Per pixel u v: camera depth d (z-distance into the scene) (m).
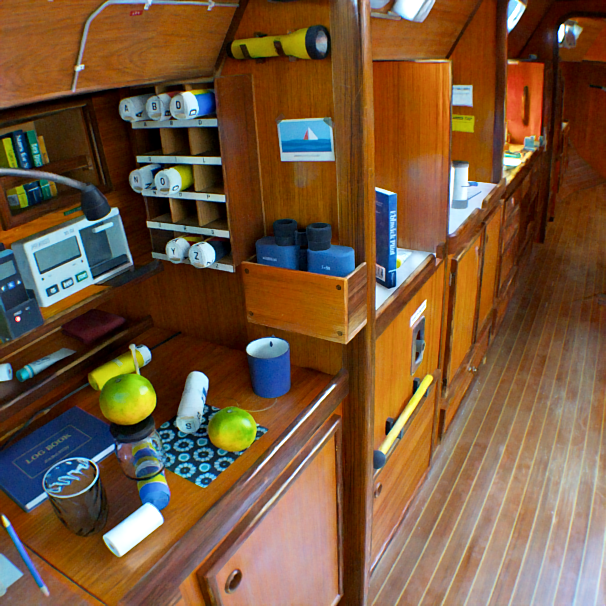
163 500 0.747
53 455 0.846
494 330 2.526
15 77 0.581
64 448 0.863
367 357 0.997
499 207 2.084
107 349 1.179
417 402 1.396
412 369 1.403
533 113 3.190
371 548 1.362
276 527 0.899
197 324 1.217
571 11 3.210
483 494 1.791
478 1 1.891
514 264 2.800
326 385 0.989
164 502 0.749
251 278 0.950
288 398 1.001
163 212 1.035
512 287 2.915
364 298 0.934
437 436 1.880
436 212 1.470
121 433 0.717
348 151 0.844
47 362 1.132
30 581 0.629
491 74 1.998
